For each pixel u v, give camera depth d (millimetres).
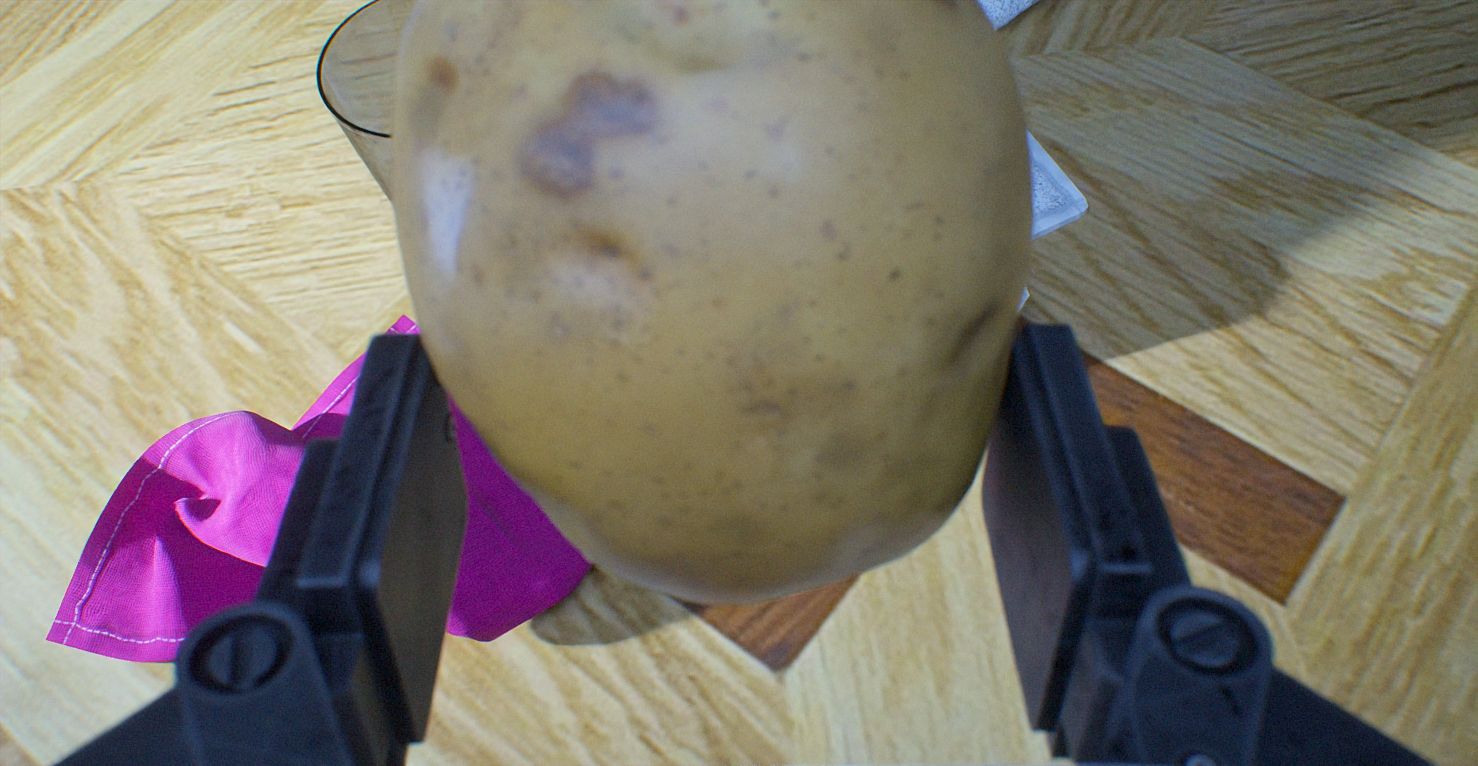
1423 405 489
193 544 475
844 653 448
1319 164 553
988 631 450
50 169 587
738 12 119
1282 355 503
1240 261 528
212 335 534
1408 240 529
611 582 467
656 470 128
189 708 116
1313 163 553
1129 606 128
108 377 525
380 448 137
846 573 146
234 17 635
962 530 471
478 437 485
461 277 129
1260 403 493
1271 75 581
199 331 535
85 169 586
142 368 527
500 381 130
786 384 123
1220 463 480
